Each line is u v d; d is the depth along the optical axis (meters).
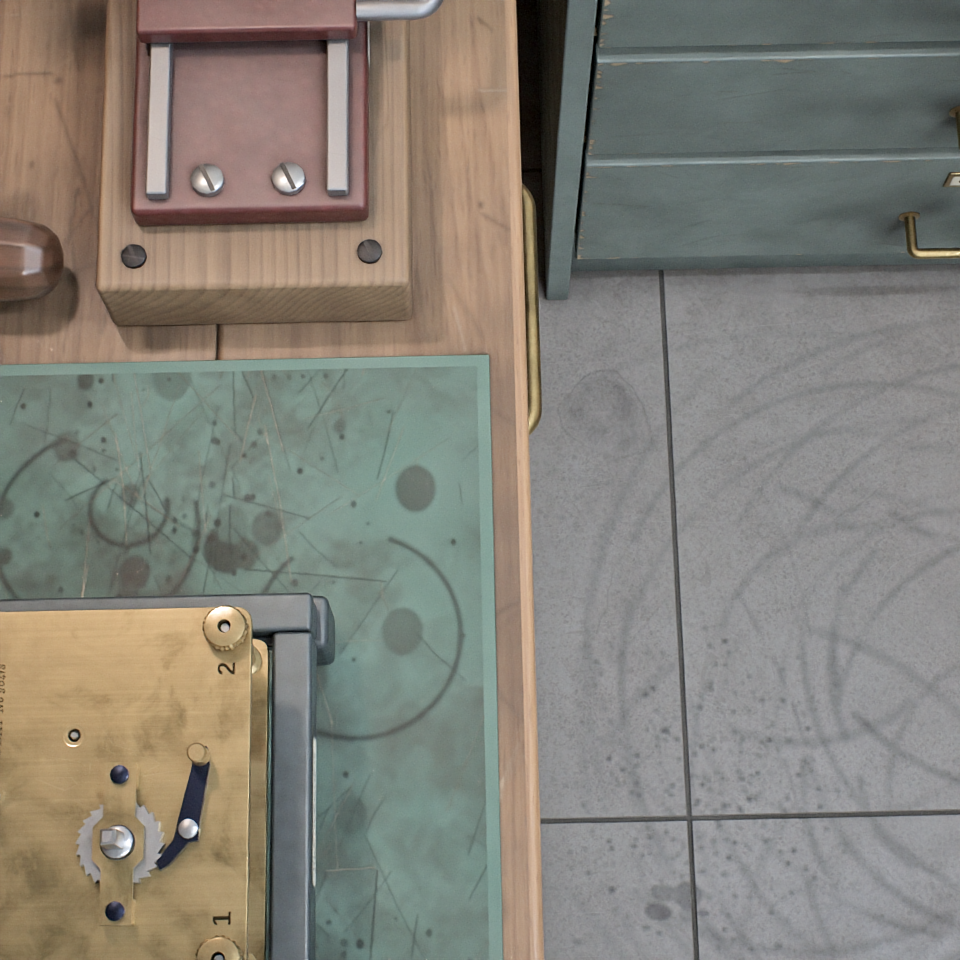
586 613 1.650
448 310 0.765
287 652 0.663
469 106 0.791
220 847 0.599
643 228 1.588
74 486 0.742
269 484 0.742
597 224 1.578
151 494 0.741
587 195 1.525
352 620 0.726
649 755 1.615
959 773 1.610
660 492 1.682
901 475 1.686
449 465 0.744
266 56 0.737
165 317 0.753
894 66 1.336
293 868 0.642
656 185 1.510
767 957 1.567
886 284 1.739
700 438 1.696
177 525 0.737
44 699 0.613
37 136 0.787
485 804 0.706
